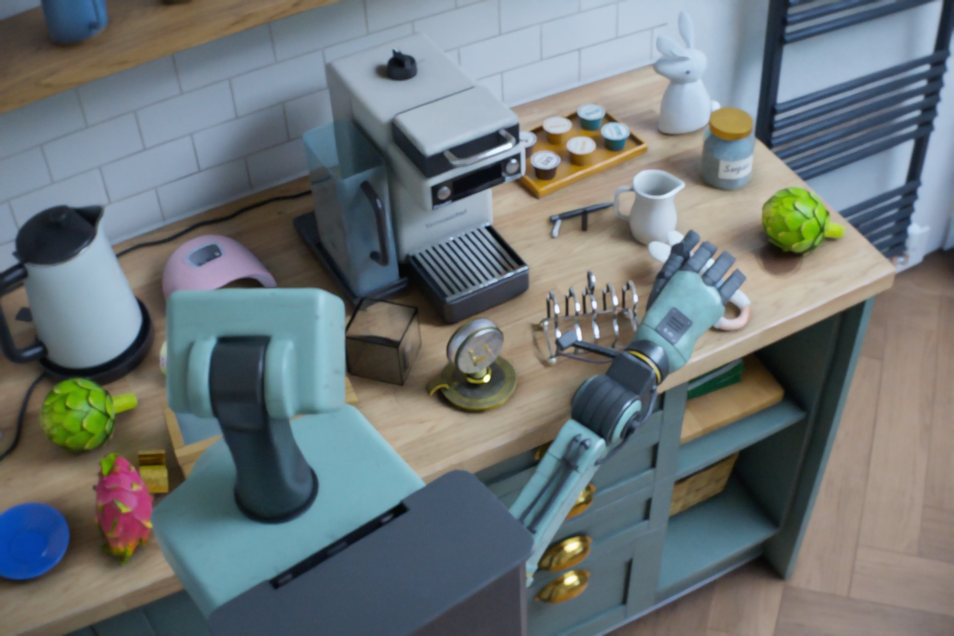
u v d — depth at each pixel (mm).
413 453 1500
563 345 1511
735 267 1712
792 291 1671
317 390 828
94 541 1417
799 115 2240
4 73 1377
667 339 1489
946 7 2271
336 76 1623
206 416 826
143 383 1604
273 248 1788
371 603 801
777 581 2352
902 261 2811
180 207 1838
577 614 2052
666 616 2314
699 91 1882
